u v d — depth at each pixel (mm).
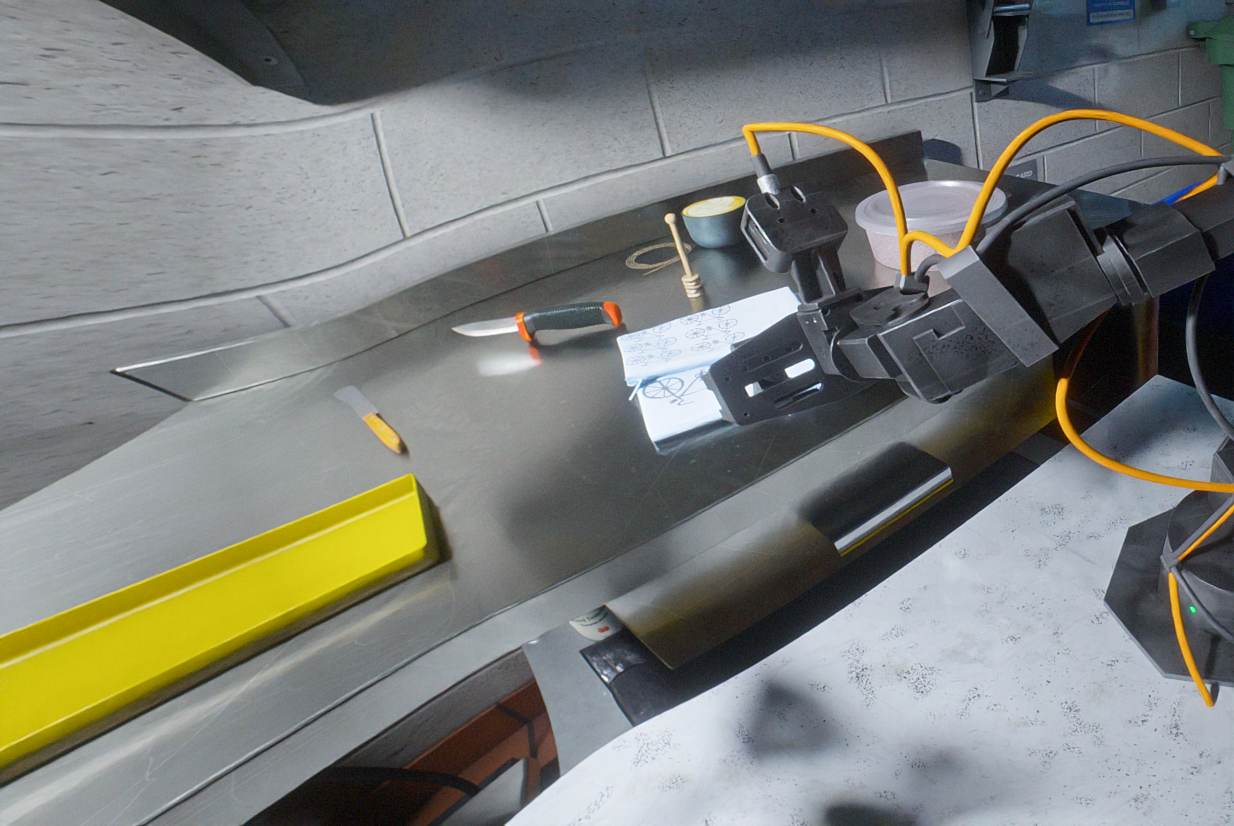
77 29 386
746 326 607
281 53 435
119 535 310
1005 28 1335
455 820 592
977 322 301
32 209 392
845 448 486
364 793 617
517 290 707
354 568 270
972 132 1354
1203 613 402
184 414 415
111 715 222
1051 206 310
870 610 468
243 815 213
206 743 213
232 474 346
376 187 546
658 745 298
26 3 378
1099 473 626
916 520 982
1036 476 624
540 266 735
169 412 443
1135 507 580
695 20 864
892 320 303
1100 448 661
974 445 655
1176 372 1593
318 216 485
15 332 403
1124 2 1640
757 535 465
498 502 361
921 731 361
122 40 394
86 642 255
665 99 862
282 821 583
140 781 208
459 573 281
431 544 284
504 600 273
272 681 227
